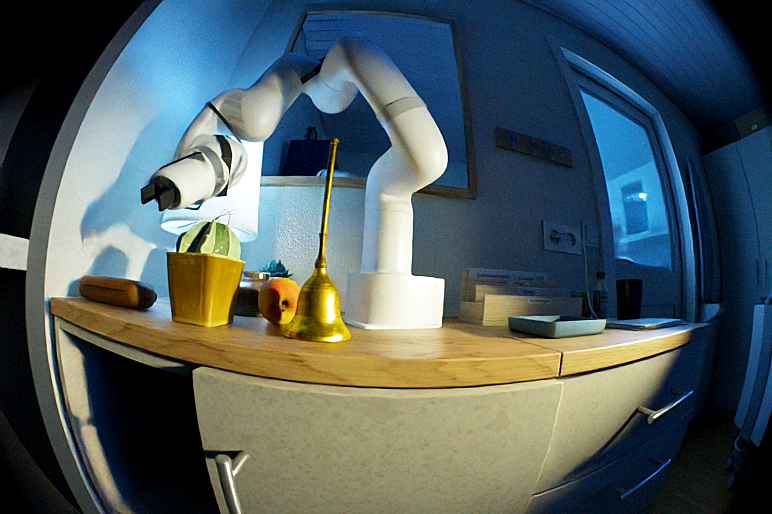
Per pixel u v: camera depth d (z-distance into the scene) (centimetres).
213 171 27.7
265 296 30.7
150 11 8.5
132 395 33.2
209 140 30.1
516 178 68.7
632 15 47.5
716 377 68.1
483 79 71.1
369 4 72.0
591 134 71.1
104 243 32.7
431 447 18.3
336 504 17.4
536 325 30.8
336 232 64.7
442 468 18.2
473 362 20.1
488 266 66.3
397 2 72.9
